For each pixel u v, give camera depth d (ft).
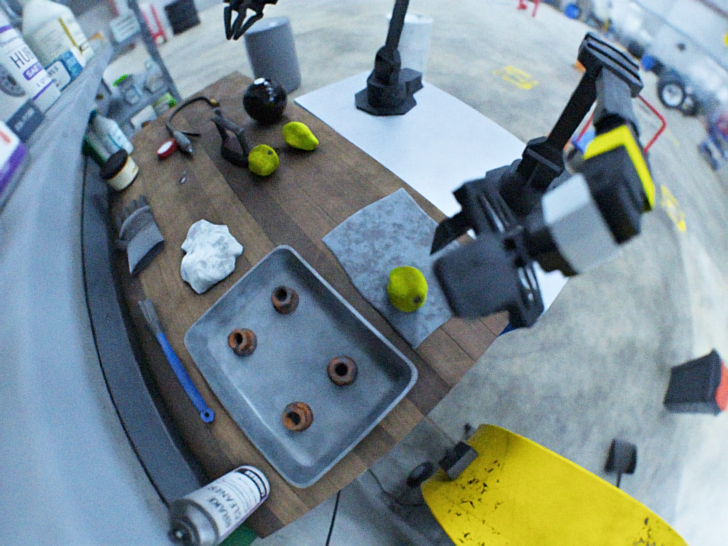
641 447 2.943
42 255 0.174
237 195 1.734
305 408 1.143
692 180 6.906
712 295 4.272
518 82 8.105
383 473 3.312
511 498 1.247
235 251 1.490
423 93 2.655
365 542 1.744
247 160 1.809
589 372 3.817
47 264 0.181
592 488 0.931
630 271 4.689
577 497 0.950
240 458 1.052
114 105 3.040
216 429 1.108
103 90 3.048
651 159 6.909
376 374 1.246
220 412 1.149
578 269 0.520
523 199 1.781
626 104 0.522
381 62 2.152
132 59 14.426
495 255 0.515
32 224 0.166
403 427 1.147
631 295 4.431
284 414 1.068
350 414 1.163
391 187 1.742
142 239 1.495
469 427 3.500
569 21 22.056
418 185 2.035
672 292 4.411
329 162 1.847
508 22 13.409
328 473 1.046
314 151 1.902
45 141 0.284
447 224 0.832
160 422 1.141
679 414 3.031
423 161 2.153
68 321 0.187
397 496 3.142
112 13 11.983
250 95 1.766
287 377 1.233
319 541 1.349
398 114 2.432
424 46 5.113
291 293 1.323
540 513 1.018
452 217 0.826
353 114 2.449
